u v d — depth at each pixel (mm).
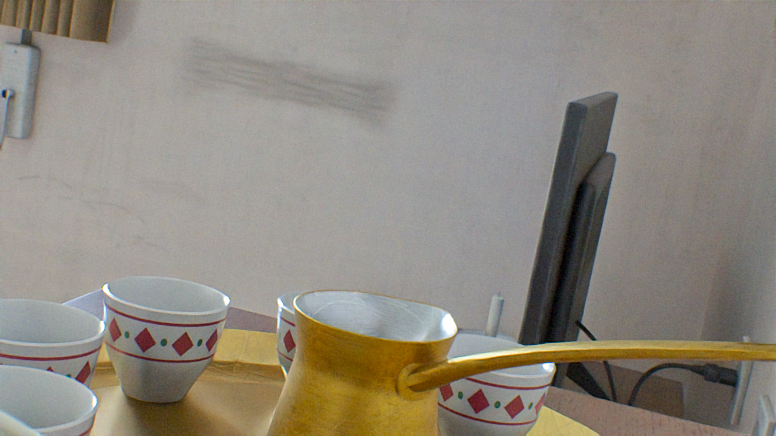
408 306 481
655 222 1985
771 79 1714
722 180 1948
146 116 2203
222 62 2150
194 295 566
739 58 1916
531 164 2027
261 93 2138
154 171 2214
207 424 518
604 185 1406
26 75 2209
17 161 2287
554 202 1110
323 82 2105
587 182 1217
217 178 2182
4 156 2293
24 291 2321
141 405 527
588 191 1210
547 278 1122
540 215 2034
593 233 1364
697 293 1983
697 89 1939
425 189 2082
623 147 1982
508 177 2040
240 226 2183
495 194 2050
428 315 478
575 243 1220
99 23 2151
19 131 2228
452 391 518
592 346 368
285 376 565
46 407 406
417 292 2111
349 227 2128
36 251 2302
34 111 2263
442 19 2034
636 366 2026
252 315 722
